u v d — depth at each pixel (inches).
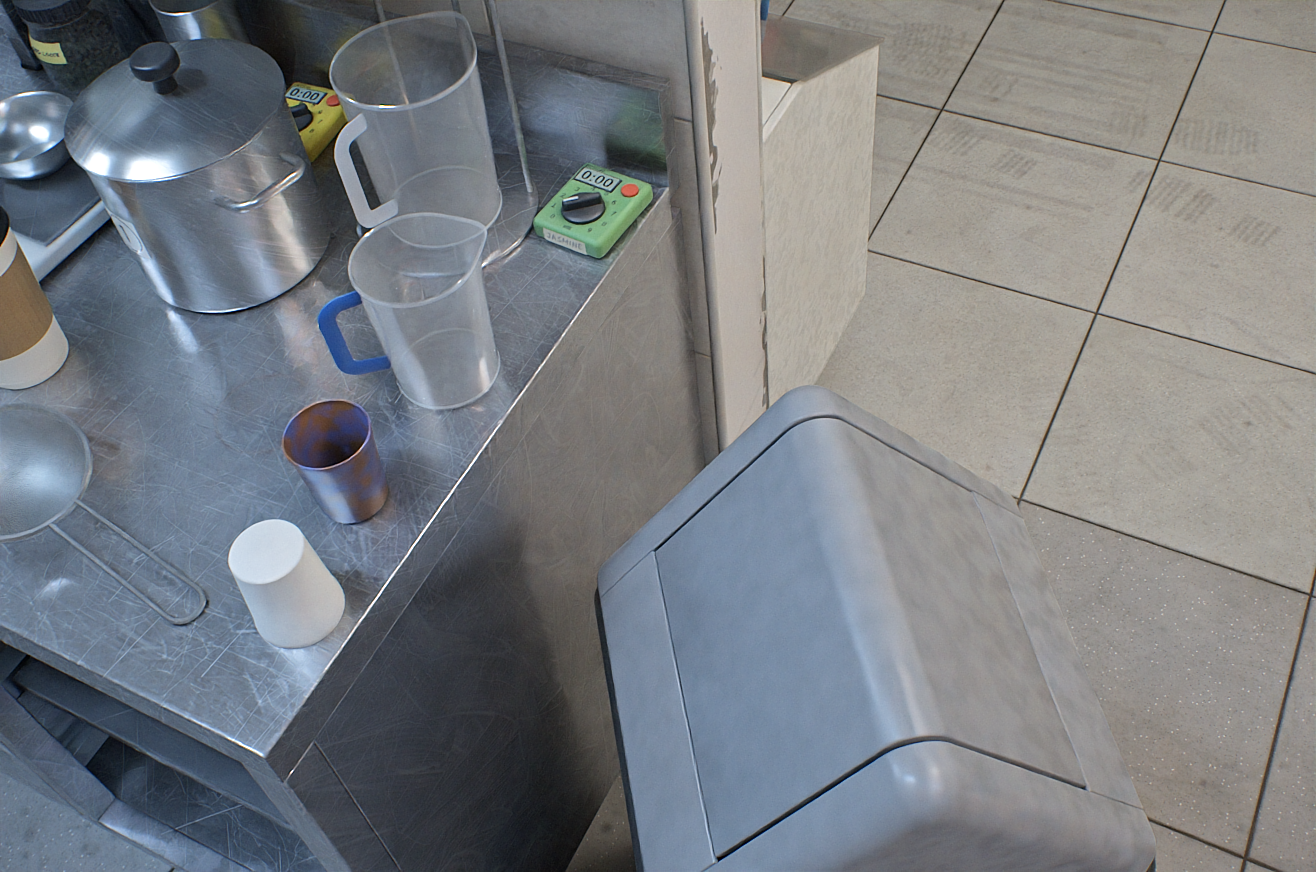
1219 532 73.01
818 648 34.89
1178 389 79.36
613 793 66.97
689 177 45.74
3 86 52.15
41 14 48.61
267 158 39.96
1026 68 99.24
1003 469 76.97
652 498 53.42
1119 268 85.86
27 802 69.71
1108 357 81.38
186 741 51.21
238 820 60.16
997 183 91.86
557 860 57.15
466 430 39.05
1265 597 70.30
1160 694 67.49
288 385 40.84
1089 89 97.08
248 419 40.13
